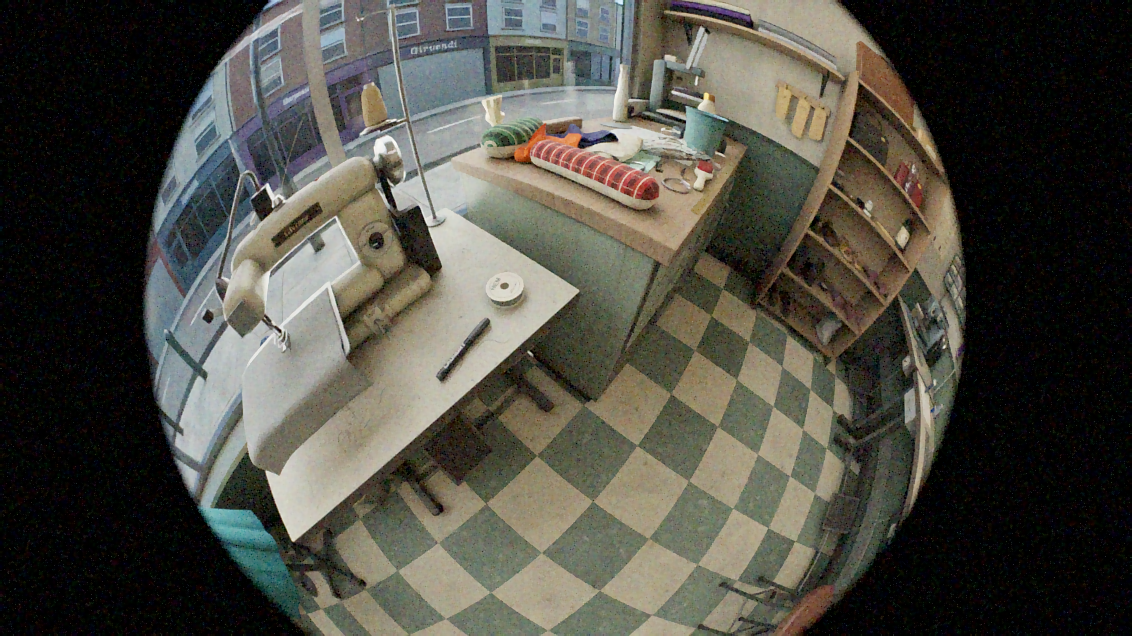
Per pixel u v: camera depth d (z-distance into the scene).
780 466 0.761
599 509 0.784
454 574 0.560
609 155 0.551
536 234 0.599
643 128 0.904
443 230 0.628
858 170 0.530
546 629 0.397
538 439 0.982
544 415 1.051
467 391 0.362
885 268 0.581
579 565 0.624
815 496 0.564
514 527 0.735
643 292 0.476
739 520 0.645
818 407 0.906
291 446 0.200
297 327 0.284
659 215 0.417
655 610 0.424
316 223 0.268
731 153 0.828
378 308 0.393
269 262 0.217
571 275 0.602
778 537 0.503
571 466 0.907
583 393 1.064
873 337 0.800
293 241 0.244
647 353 1.238
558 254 0.587
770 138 0.923
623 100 0.882
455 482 0.774
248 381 0.201
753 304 1.391
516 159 0.560
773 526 0.559
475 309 0.461
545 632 0.384
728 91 0.920
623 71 0.776
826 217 0.880
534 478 0.874
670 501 0.776
